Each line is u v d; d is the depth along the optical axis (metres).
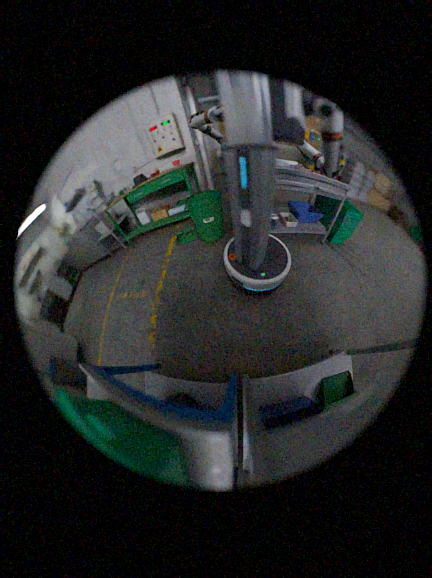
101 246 1.502
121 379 0.634
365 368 0.312
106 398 0.148
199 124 0.285
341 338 0.563
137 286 1.190
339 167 0.175
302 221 1.016
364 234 1.054
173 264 1.250
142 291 1.136
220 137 0.491
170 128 0.545
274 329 0.761
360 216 0.574
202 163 1.425
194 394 0.481
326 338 0.613
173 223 1.771
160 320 0.935
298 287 0.884
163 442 0.073
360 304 0.623
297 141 0.160
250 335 0.774
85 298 1.356
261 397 0.401
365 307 0.585
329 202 0.811
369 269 0.746
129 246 1.761
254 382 0.458
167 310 0.976
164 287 1.110
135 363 0.734
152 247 1.525
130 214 1.661
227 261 0.808
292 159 2.641
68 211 0.826
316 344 0.618
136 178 0.878
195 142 0.967
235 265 0.781
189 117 0.580
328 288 0.809
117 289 1.244
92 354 0.766
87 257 1.566
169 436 0.100
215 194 1.051
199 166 1.229
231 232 1.366
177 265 1.230
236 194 0.381
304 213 0.890
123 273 1.384
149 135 0.546
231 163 0.274
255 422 0.141
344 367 0.332
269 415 0.270
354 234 1.087
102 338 0.886
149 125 0.422
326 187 0.508
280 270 0.707
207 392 0.484
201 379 0.650
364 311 0.573
